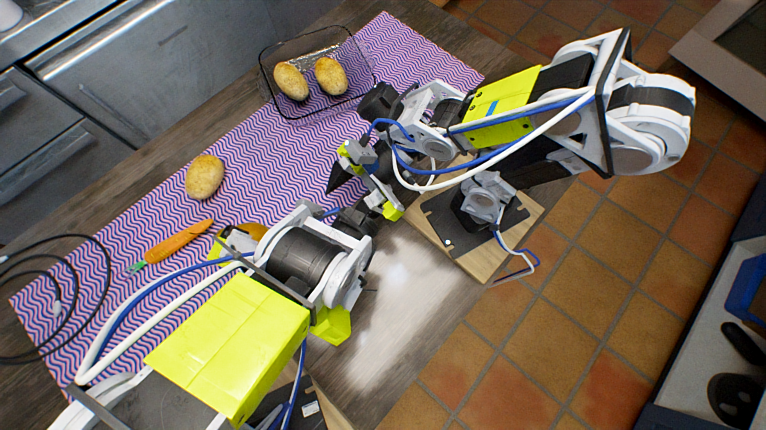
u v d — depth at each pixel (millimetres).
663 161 269
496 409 1137
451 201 568
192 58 836
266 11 915
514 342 1216
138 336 172
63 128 754
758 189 1301
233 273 569
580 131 268
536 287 1289
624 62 270
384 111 410
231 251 225
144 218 610
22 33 604
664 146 255
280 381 491
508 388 1160
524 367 1184
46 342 528
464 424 1124
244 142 669
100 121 764
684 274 1298
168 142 673
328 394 499
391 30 780
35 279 571
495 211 467
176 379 172
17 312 551
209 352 184
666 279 1292
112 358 161
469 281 559
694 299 1262
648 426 985
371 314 541
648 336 1216
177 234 566
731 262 1195
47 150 754
